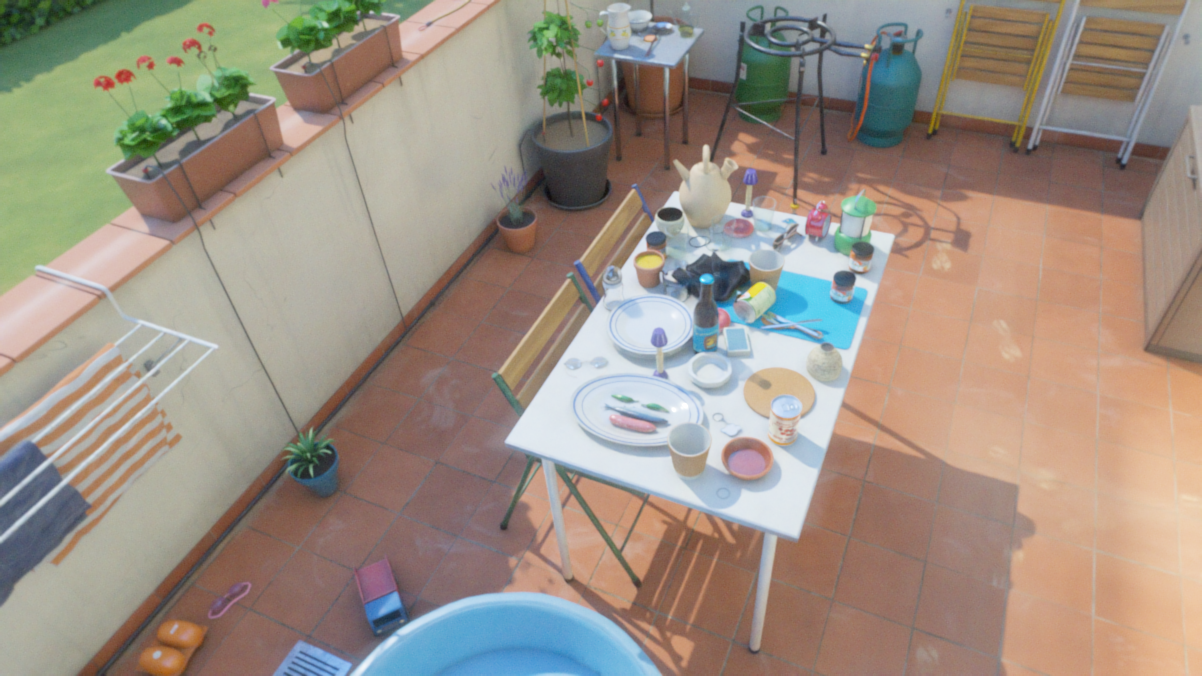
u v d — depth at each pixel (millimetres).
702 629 2416
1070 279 3474
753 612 2447
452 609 2281
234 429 2673
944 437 2892
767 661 2336
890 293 3467
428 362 3304
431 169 3329
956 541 2587
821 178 4135
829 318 2283
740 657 2349
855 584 2497
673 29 4061
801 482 1888
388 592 2428
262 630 2486
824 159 4263
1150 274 3335
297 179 2654
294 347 2840
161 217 2301
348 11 2724
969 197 3948
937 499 2705
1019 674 2273
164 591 2556
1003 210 3857
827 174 4158
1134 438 2846
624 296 2404
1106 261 3548
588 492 2797
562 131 3965
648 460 1958
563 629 2293
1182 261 2983
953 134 4379
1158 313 3088
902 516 2664
